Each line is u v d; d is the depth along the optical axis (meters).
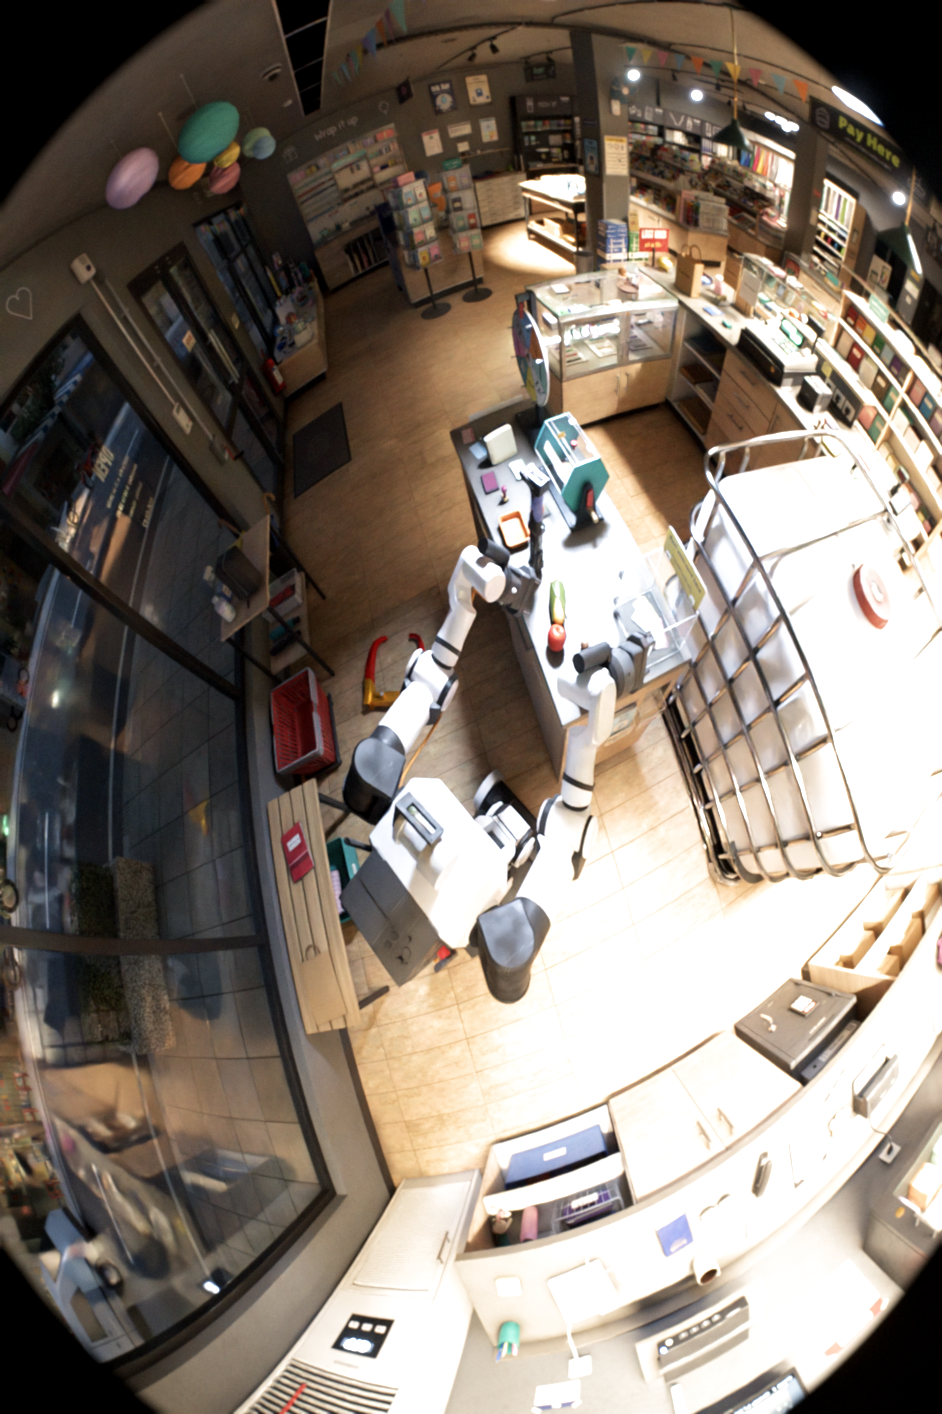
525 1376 0.407
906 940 0.791
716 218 2.623
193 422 1.764
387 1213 1.256
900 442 1.313
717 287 1.651
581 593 1.259
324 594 2.691
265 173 2.747
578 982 1.714
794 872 0.983
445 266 3.447
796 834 0.958
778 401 1.377
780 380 1.321
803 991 1.212
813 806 0.851
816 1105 0.612
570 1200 1.024
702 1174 0.686
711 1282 0.470
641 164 2.737
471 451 1.550
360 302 4.378
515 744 2.103
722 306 1.645
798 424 1.305
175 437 1.610
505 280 3.694
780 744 0.990
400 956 0.662
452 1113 1.638
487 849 0.720
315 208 3.705
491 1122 1.589
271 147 1.231
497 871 0.705
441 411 3.009
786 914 1.515
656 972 1.637
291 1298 0.587
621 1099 1.376
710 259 3.208
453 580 0.915
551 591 1.226
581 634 1.221
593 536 1.309
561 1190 1.049
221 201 2.105
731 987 1.507
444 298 3.794
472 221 2.753
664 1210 0.670
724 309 1.631
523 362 1.295
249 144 1.170
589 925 1.779
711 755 1.480
